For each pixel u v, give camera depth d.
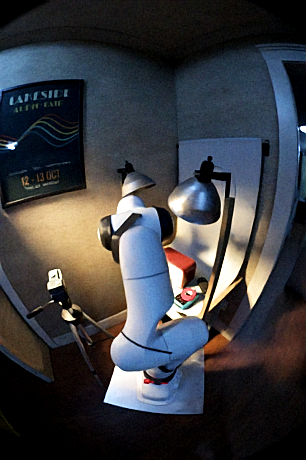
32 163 0.595
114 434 0.321
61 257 0.857
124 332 0.294
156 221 0.406
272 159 0.583
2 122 0.399
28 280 0.750
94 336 1.167
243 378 0.669
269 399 0.378
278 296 1.386
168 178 1.150
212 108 0.748
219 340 1.078
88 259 0.975
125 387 0.385
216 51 0.479
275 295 1.415
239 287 0.946
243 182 0.728
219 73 0.576
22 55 0.228
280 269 1.836
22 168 0.570
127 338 0.276
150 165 1.023
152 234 0.331
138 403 0.318
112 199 0.948
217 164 0.830
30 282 0.761
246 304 0.889
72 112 0.611
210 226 1.005
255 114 0.554
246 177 0.704
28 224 0.683
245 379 0.654
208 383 0.716
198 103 0.809
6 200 0.563
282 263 1.958
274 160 0.575
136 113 0.825
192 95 0.814
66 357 0.907
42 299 0.836
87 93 0.609
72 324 0.537
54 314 0.919
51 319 0.911
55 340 0.957
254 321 1.176
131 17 0.260
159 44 0.576
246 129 0.638
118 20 0.276
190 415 0.478
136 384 0.401
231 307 1.032
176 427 0.392
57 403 0.466
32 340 0.748
